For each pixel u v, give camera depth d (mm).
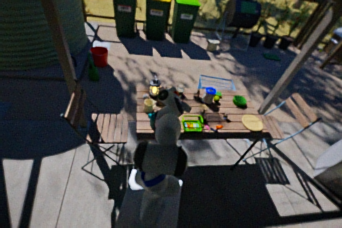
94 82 2832
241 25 4012
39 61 2691
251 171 2197
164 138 713
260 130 1669
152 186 705
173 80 3197
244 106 1868
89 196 1728
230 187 2015
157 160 675
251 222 1802
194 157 2203
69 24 2776
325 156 2336
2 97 2354
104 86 2806
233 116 1739
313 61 4737
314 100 3485
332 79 4209
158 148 698
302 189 2142
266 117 2211
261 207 1919
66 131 2164
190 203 1832
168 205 1227
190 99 1808
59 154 1959
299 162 2407
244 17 3839
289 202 2007
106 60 3098
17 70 2652
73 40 2953
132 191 1251
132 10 3572
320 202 2066
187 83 3203
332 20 1592
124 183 1862
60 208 1627
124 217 1138
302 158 2462
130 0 3435
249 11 3783
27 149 1940
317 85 3903
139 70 3237
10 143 1955
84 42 3281
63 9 2586
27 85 2565
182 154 698
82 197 1712
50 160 1900
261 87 3497
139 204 1194
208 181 2022
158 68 3376
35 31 2419
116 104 2591
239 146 2429
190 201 1845
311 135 2801
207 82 3322
